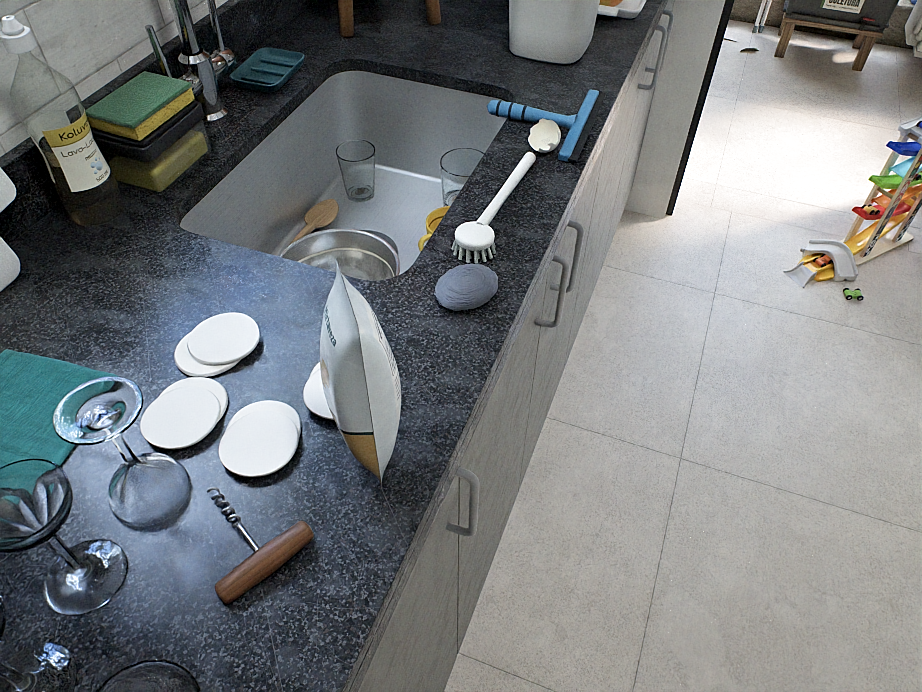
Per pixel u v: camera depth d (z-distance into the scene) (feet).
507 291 2.514
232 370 2.257
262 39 3.749
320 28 3.889
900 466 5.509
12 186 2.483
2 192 2.454
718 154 8.372
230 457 2.000
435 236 2.712
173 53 3.168
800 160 8.308
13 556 1.832
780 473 5.454
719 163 8.248
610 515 5.198
